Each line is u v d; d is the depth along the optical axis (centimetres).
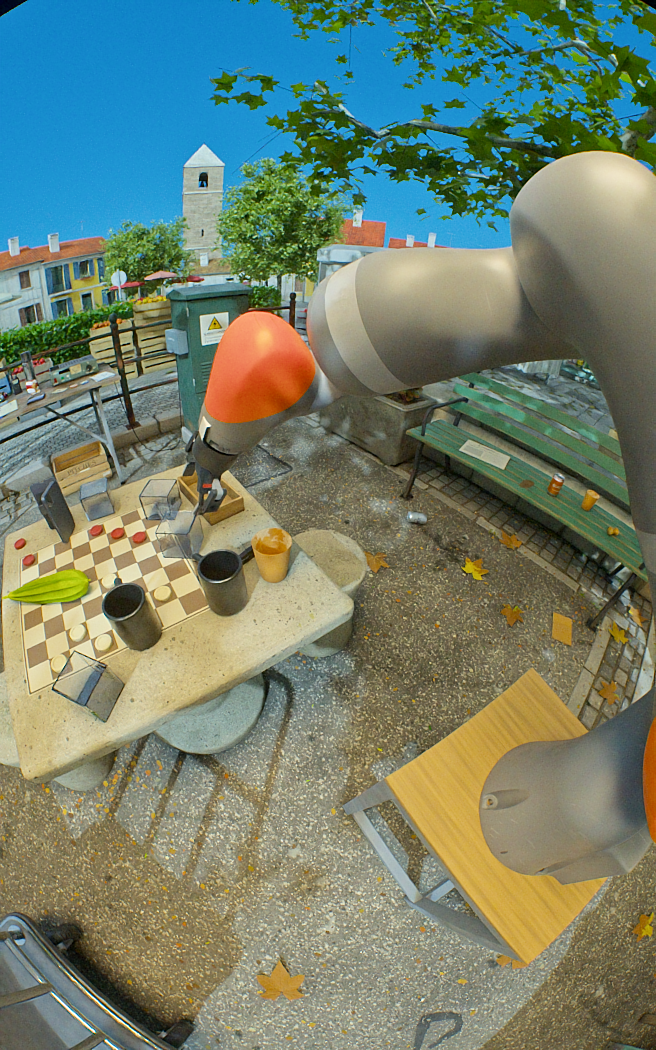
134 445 258.3
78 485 204.8
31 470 205.9
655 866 59.4
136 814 82.3
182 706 50.5
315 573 73.1
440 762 47.4
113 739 43.6
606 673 132.8
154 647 56.4
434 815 41.0
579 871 27.3
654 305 9.2
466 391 203.7
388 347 24.5
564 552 197.7
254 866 76.7
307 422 301.1
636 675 130.6
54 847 64.1
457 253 21.3
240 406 39.2
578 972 35.7
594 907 55.5
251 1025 31.6
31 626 54.4
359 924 63.9
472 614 158.2
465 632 150.3
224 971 46.9
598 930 47.3
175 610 62.8
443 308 21.8
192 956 49.1
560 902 27.1
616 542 137.9
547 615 159.1
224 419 41.8
